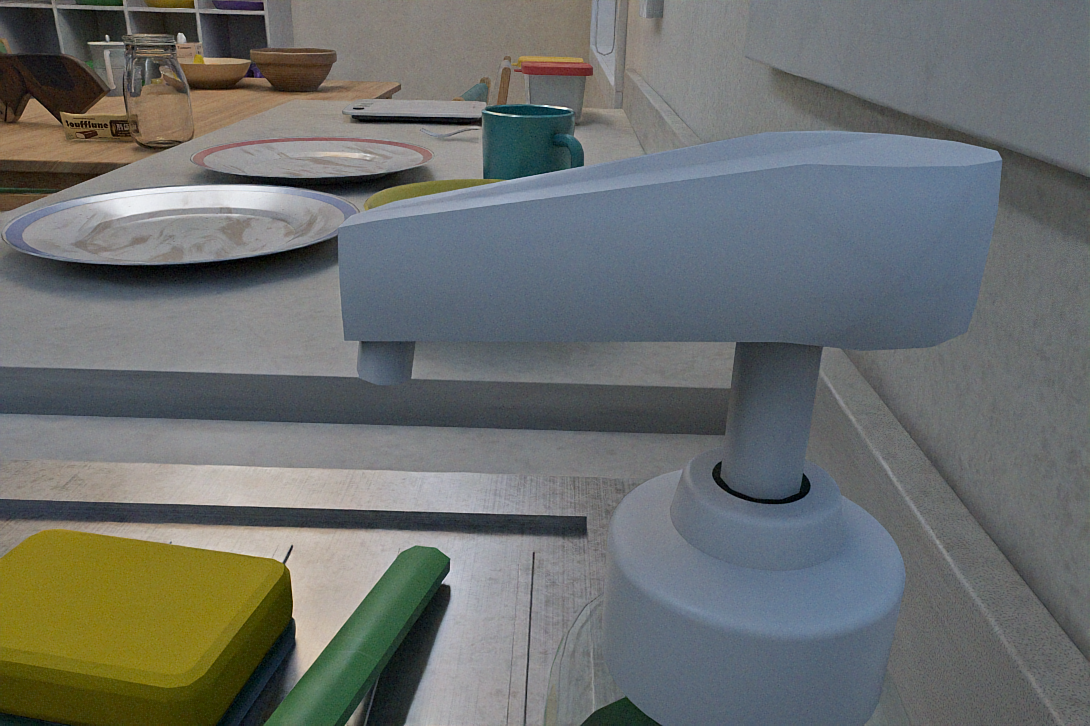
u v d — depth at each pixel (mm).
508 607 332
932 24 281
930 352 316
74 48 3991
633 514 96
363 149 1056
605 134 1301
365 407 472
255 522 380
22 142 1910
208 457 423
